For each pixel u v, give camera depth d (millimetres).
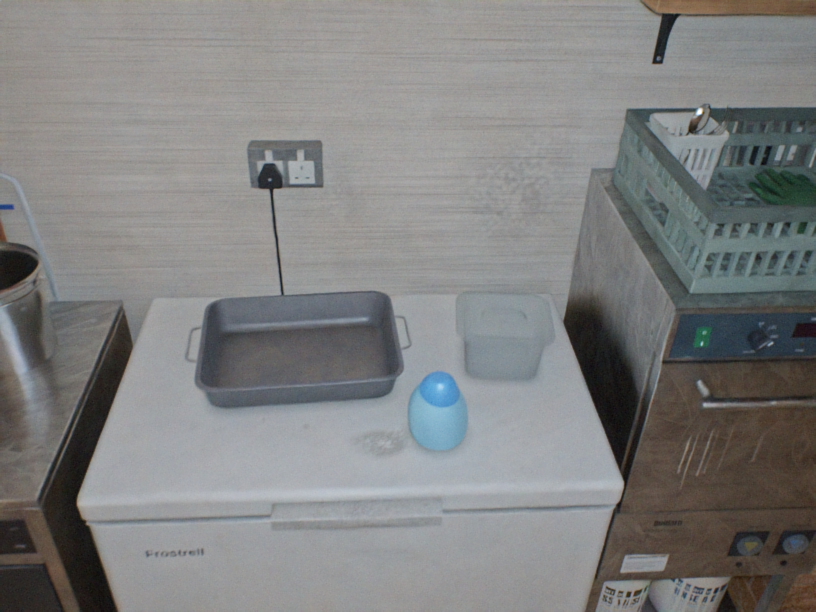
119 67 1419
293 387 1271
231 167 1550
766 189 1443
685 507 1426
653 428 1297
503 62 1458
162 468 1187
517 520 1225
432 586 1316
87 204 1578
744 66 1492
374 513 1147
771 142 1471
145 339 1450
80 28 1374
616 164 1478
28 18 1359
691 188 1162
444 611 1362
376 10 1388
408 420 1236
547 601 1363
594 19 1421
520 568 1301
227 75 1440
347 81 1461
